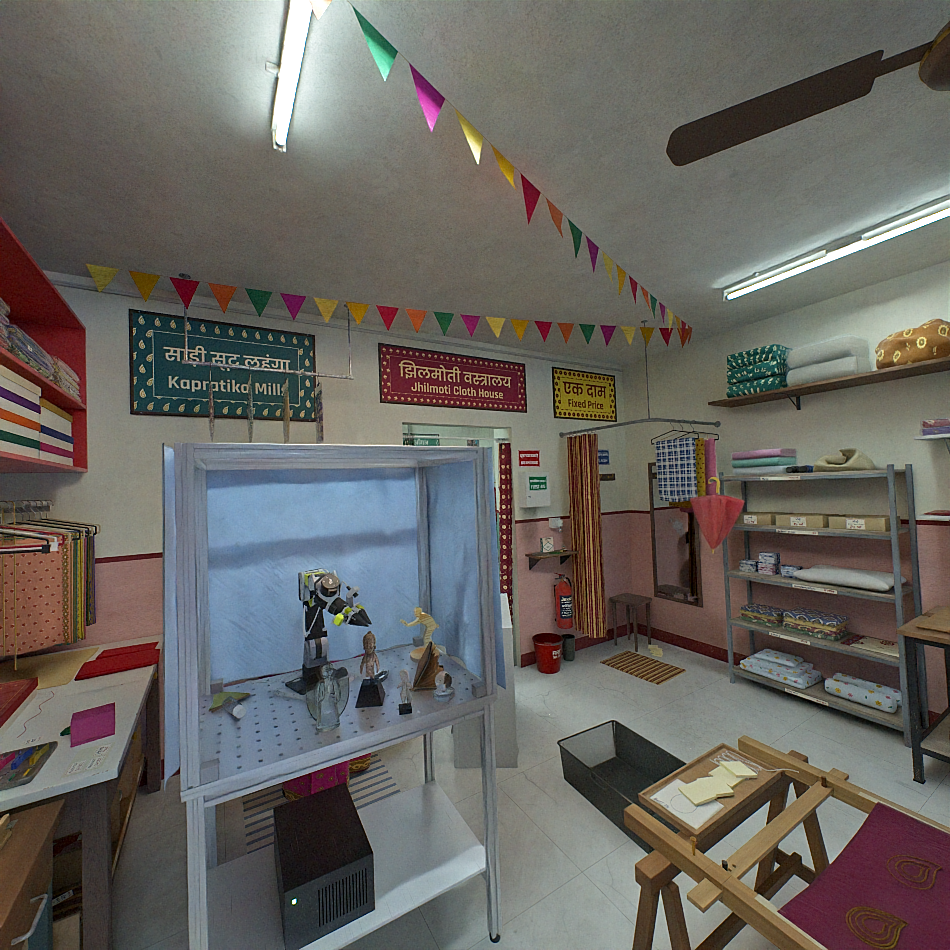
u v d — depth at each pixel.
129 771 1.982
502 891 1.646
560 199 1.816
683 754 2.423
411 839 1.623
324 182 1.664
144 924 1.571
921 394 2.580
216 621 1.629
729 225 2.050
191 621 1.074
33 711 1.556
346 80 1.254
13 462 1.549
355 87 1.277
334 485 1.853
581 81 1.285
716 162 1.636
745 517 3.162
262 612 1.706
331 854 1.359
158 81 1.236
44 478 2.184
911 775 2.188
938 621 2.224
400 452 1.368
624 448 4.429
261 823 2.025
